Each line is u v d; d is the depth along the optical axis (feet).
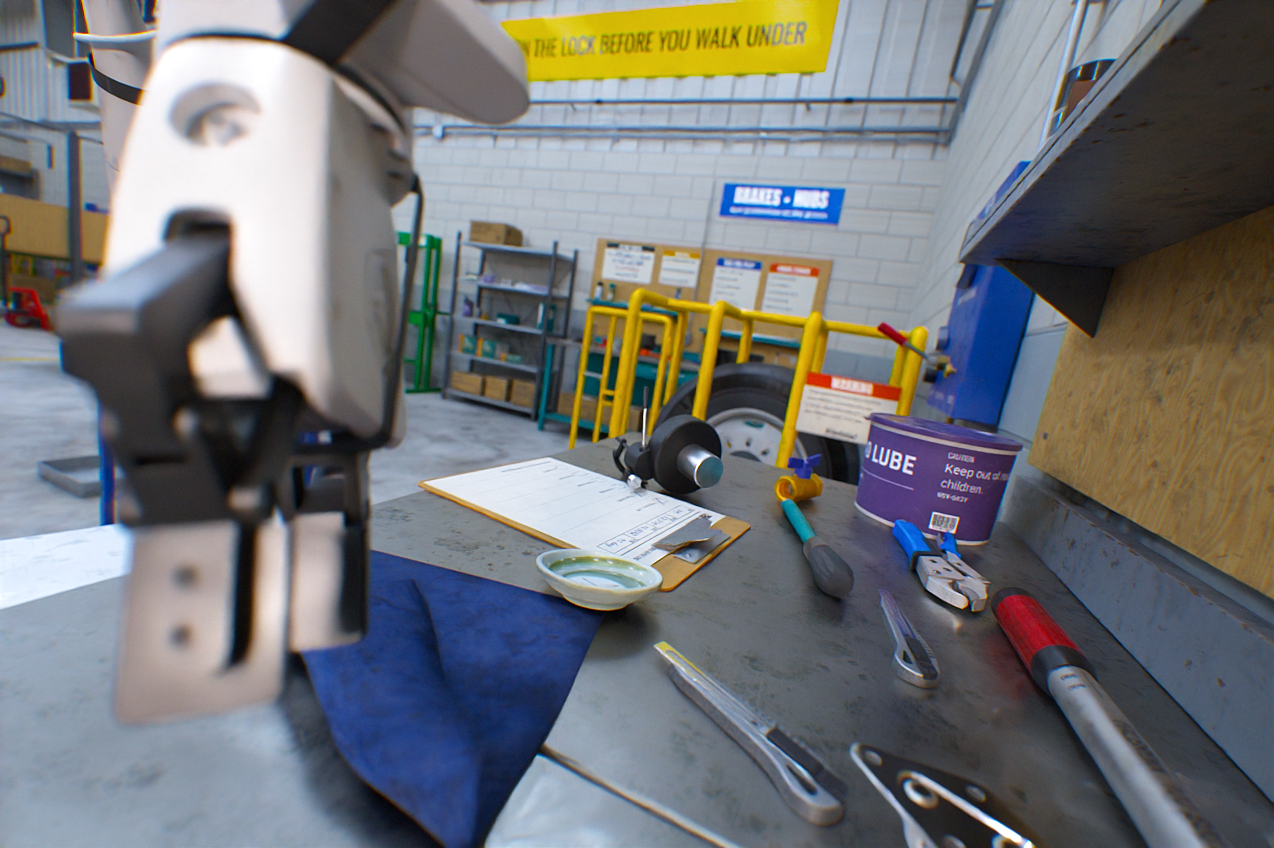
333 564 0.607
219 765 0.713
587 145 18.090
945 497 2.222
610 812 0.740
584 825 0.714
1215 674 1.176
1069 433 2.290
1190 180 1.299
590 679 1.010
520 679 0.968
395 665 0.856
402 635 0.951
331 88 0.482
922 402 7.789
